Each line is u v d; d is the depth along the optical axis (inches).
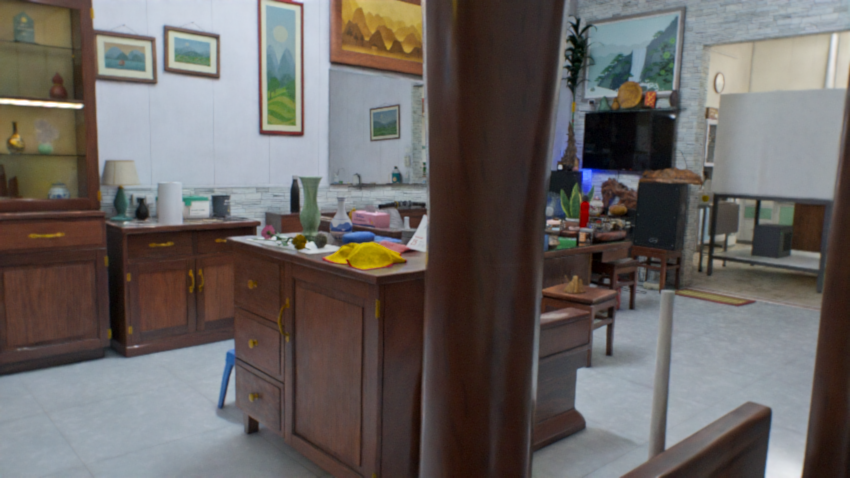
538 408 98.39
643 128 235.92
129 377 124.30
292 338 85.77
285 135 175.44
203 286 145.33
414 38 201.80
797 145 230.41
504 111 3.85
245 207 169.85
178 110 155.00
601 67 250.36
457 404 4.18
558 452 97.66
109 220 142.94
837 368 10.83
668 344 14.73
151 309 138.25
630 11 240.29
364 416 74.96
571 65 251.43
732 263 294.17
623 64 243.28
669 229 216.93
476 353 4.11
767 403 120.55
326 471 89.67
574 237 178.19
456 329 4.12
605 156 248.50
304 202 100.10
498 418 4.18
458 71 3.87
